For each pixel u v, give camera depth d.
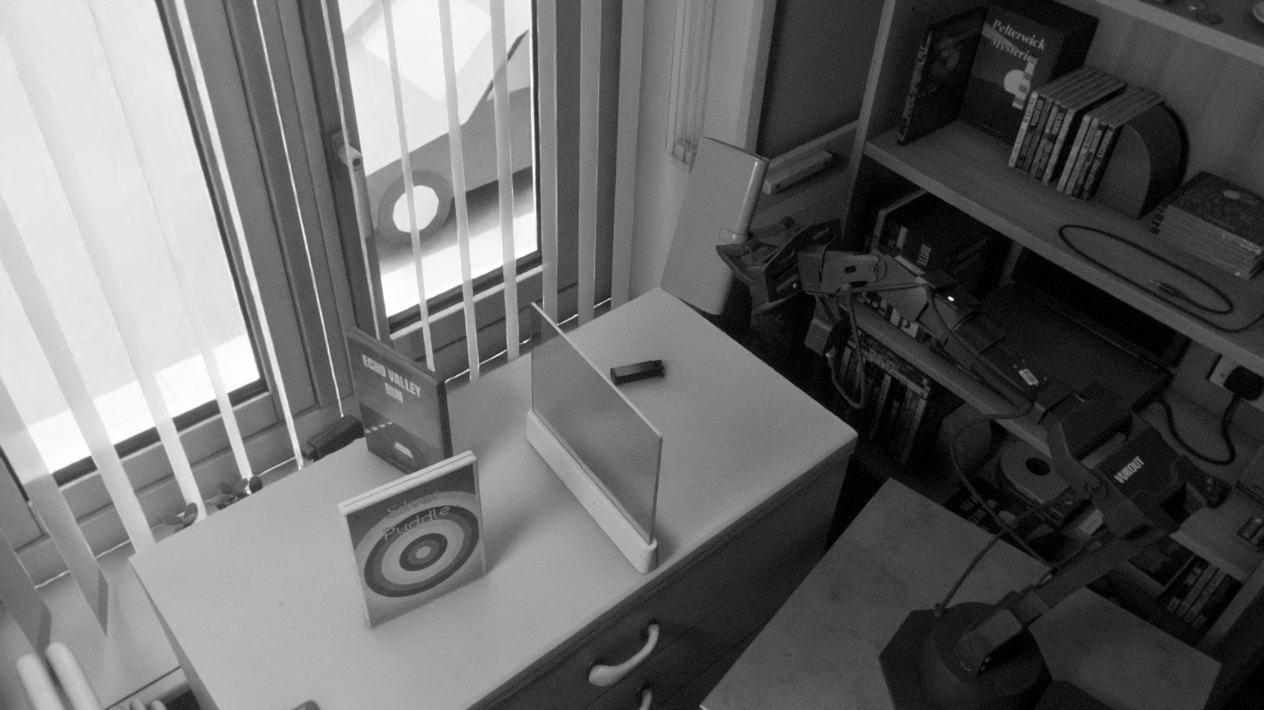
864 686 1.242
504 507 1.188
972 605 1.237
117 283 1.208
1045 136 1.505
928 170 1.552
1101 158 1.456
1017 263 1.763
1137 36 1.490
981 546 1.407
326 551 1.131
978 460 1.901
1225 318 1.321
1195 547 1.455
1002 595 1.349
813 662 1.263
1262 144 1.422
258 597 1.084
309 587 1.096
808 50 1.597
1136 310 1.632
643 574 1.128
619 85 1.609
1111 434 0.963
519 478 1.221
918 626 1.297
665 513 1.192
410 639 1.056
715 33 1.519
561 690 1.133
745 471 1.246
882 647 1.283
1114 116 1.443
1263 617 1.753
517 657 1.046
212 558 1.118
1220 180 1.470
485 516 1.177
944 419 1.849
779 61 1.563
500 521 1.173
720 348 1.408
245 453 1.507
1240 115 1.428
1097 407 0.963
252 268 1.334
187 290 1.238
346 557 1.127
